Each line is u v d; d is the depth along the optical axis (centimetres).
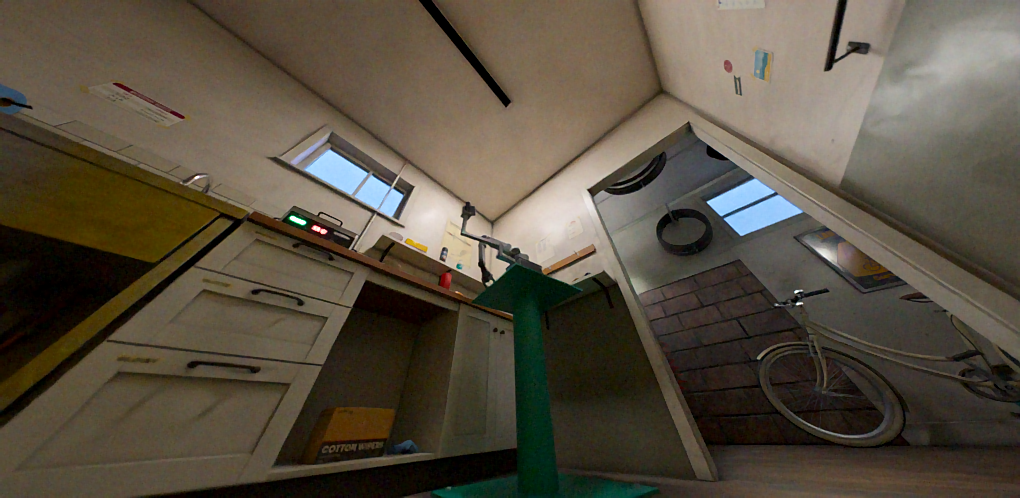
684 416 96.9
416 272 190.4
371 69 186.5
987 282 66.7
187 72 134.7
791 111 97.6
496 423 120.6
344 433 84.8
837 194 96.8
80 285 73.1
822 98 83.0
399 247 173.3
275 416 66.4
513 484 87.2
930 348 153.0
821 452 134.9
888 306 171.3
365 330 141.0
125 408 51.4
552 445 83.0
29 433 43.4
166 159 111.7
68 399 47.2
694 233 299.9
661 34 156.2
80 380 48.9
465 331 133.4
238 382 64.7
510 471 120.0
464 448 102.4
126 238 61.4
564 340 156.3
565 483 85.1
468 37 173.5
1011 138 50.7
